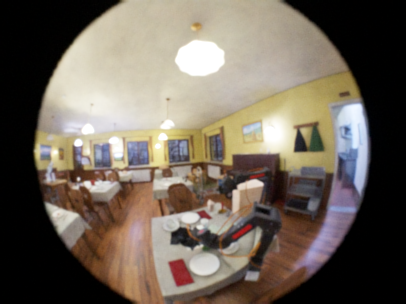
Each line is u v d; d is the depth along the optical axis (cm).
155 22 36.0
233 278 22.2
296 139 151.5
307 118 125.6
